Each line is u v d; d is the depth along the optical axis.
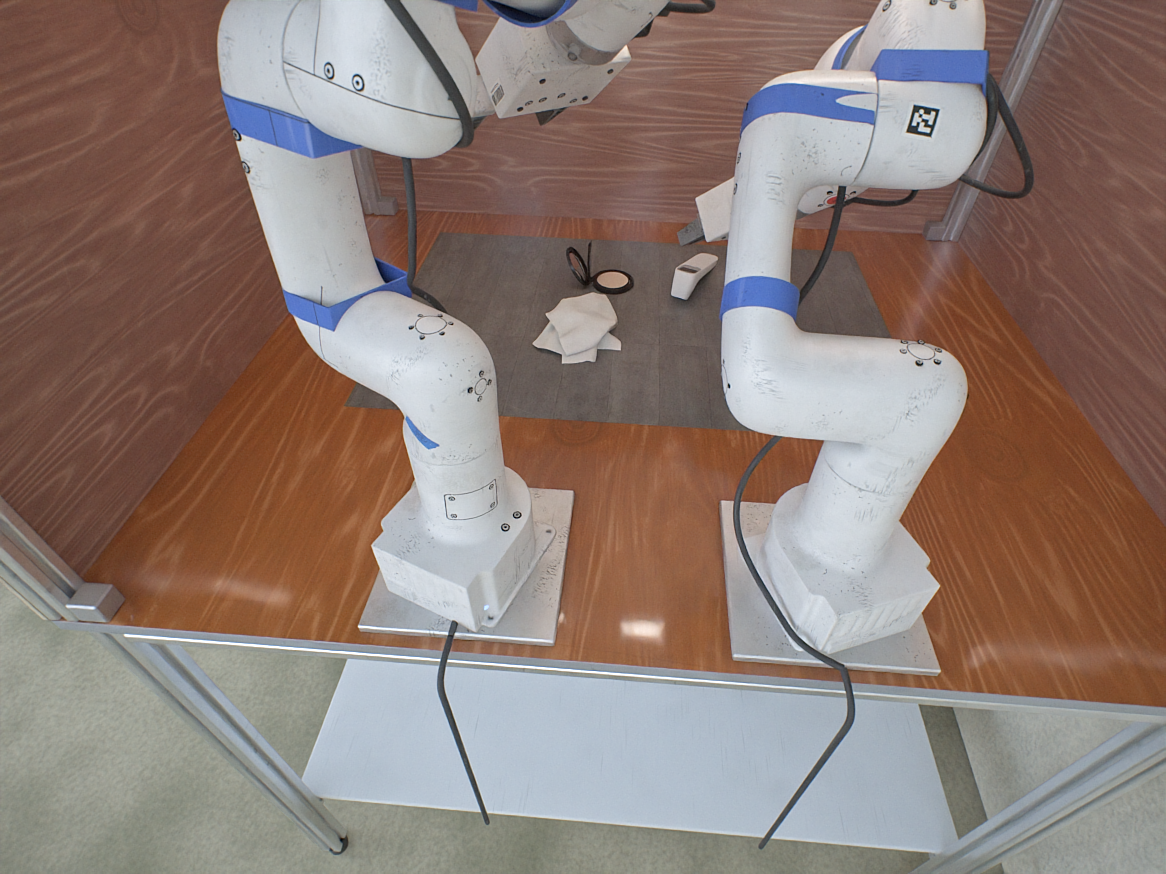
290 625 0.605
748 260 0.452
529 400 0.848
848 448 0.499
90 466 0.642
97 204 0.631
